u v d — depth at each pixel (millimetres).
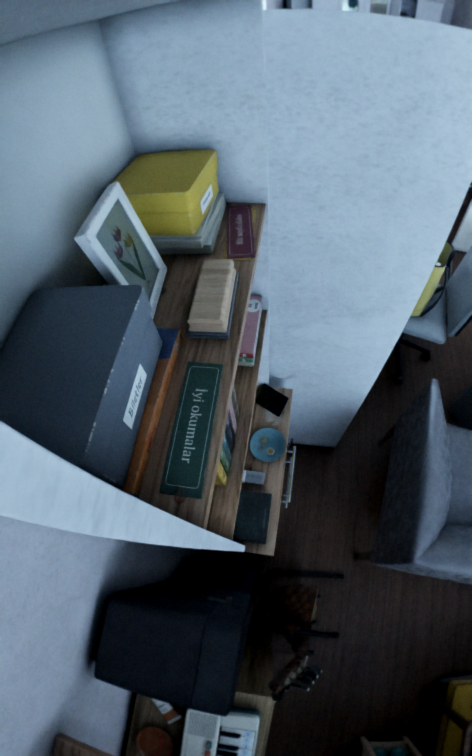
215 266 404
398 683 1101
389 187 515
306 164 516
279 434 1044
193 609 560
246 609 650
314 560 1475
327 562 1462
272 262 741
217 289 383
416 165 463
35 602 357
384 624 1266
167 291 436
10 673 285
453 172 450
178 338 374
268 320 816
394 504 1132
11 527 326
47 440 222
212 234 467
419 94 357
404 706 1033
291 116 442
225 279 390
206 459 313
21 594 331
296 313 882
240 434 630
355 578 1404
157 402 331
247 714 605
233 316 402
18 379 253
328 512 1589
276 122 456
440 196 499
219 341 385
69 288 305
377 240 626
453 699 910
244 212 516
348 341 944
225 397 347
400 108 386
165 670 451
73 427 225
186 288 435
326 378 1147
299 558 1488
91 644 496
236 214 514
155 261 425
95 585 525
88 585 500
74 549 462
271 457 1017
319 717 1068
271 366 1142
